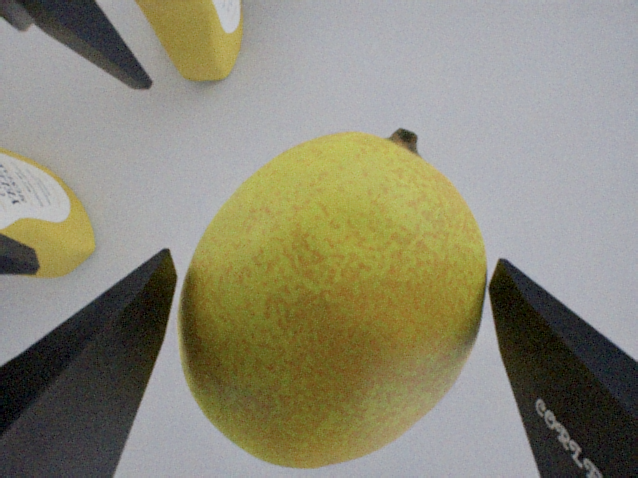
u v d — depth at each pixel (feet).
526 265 0.997
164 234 1.001
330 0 1.037
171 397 0.978
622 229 1.003
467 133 1.017
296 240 0.269
